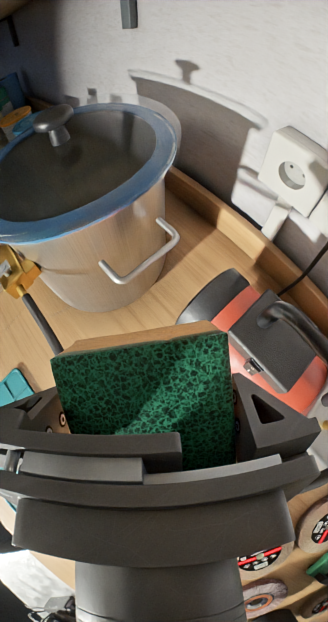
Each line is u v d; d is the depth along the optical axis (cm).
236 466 6.8
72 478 6.0
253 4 9.3
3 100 52.6
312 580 23.6
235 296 28.4
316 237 32.8
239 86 22.5
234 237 45.3
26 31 28.9
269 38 13.2
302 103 18.5
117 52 28.0
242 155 32.6
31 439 6.7
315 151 20.7
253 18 11.5
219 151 35.5
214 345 10.6
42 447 6.6
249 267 45.2
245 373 27.4
